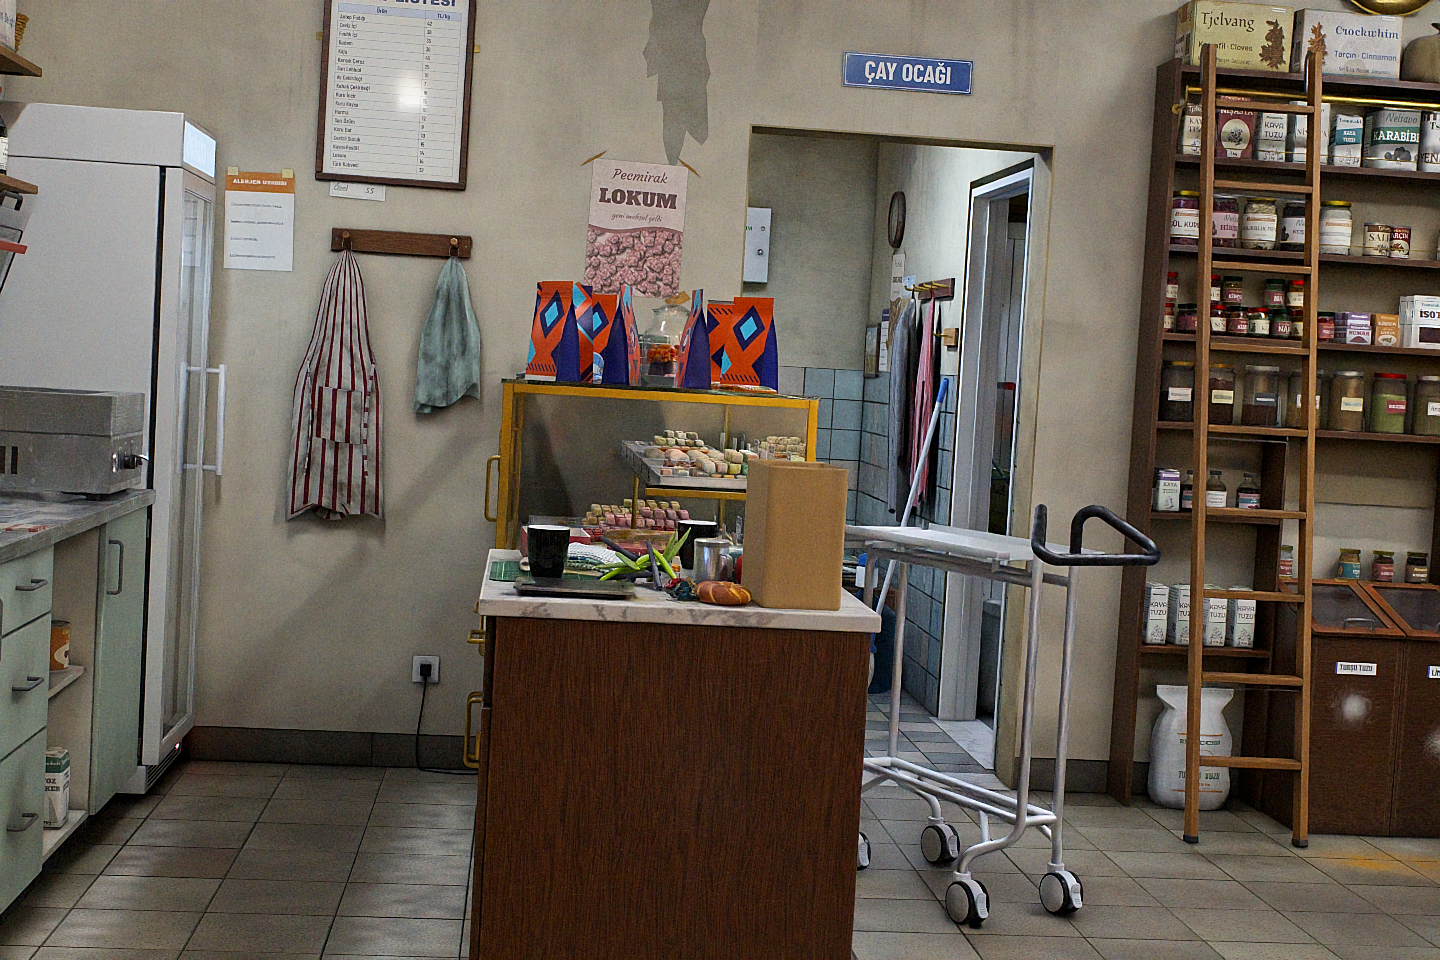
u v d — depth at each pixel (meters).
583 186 6.328
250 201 6.226
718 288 6.392
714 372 5.320
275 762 6.359
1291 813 6.231
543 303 4.603
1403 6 6.538
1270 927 5.074
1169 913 5.154
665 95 6.333
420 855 5.301
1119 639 6.568
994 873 5.465
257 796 5.876
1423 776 6.209
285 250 6.246
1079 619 6.581
